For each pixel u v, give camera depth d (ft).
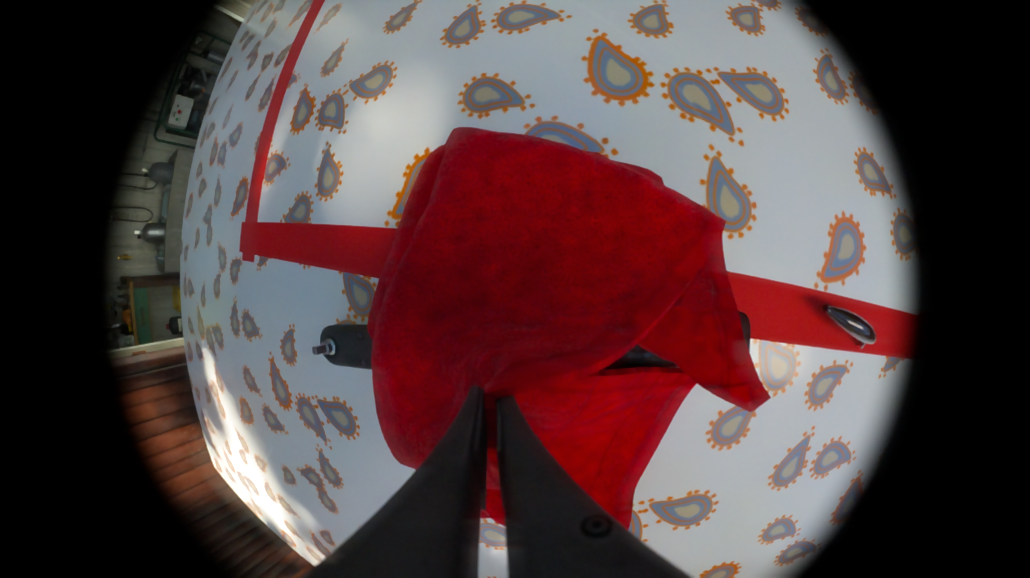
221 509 1.380
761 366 0.451
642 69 0.479
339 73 0.688
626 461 0.520
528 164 0.437
